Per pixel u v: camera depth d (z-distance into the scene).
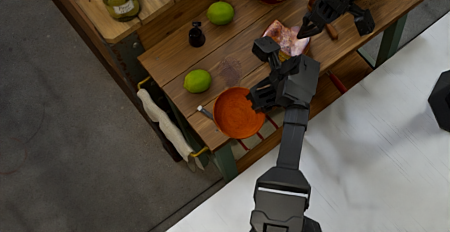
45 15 2.531
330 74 1.830
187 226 1.528
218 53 1.535
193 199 2.252
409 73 1.600
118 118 2.372
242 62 1.522
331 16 1.332
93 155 2.335
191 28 1.562
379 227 1.489
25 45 2.498
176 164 2.298
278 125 1.869
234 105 1.380
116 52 1.525
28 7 2.548
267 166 1.558
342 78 1.906
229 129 1.368
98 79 2.428
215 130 1.474
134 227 2.239
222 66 1.523
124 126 2.361
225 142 1.473
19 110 2.415
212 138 1.470
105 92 2.409
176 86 1.518
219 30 1.554
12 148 2.370
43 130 2.382
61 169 2.329
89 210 2.272
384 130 1.560
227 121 1.376
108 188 2.292
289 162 1.095
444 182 1.508
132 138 2.343
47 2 2.548
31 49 2.490
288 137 1.117
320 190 1.528
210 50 1.540
